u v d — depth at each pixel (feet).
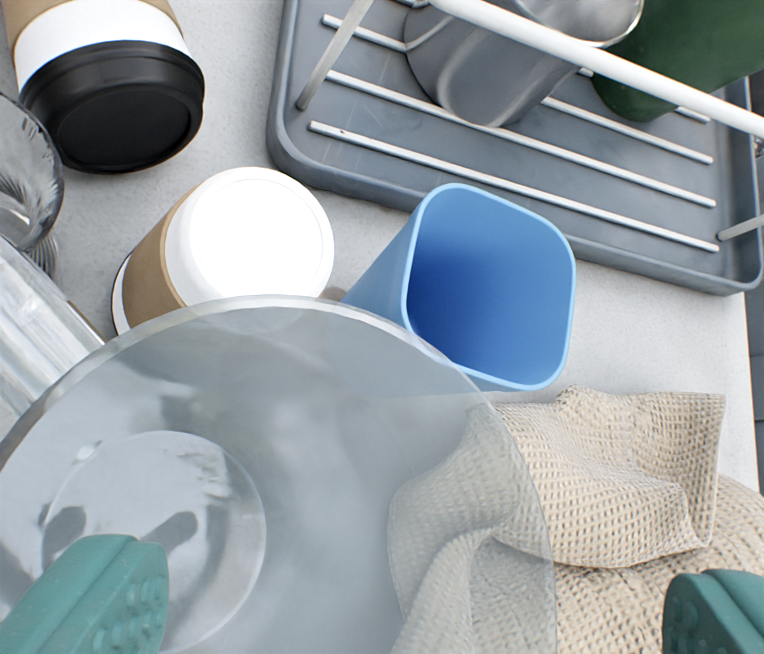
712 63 1.136
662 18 1.142
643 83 0.798
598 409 1.057
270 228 0.615
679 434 1.072
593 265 1.240
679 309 1.303
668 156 1.371
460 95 1.110
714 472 0.960
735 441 1.283
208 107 1.005
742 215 1.378
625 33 0.994
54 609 0.236
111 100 0.773
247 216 0.608
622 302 1.248
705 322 1.324
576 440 1.018
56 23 0.745
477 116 1.146
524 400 1.112
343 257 1.038
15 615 0.235
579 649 0.873
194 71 0.815
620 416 1.066
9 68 0.903
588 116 1.289
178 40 0.813
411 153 1.103
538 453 0.904
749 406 1.323
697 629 0.261
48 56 0.738
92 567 0.260
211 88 1.014
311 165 0.972
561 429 1.008
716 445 0.985
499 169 1.185
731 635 0.236
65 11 0.748
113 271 0.897
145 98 0.792
